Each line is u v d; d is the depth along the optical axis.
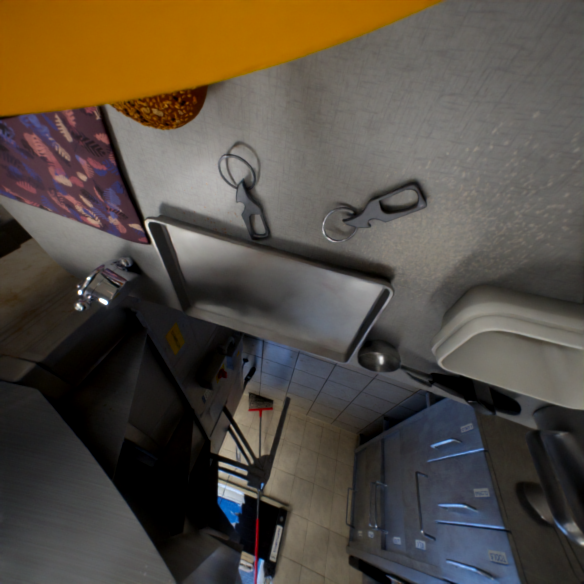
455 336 0.245
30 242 0.567
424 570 1.449
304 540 2.461
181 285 0.402
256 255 0.313
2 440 0.363
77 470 0.348
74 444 0.363
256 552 2.361
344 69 0.177
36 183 0.325
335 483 2.724
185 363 0.911
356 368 1.923
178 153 0.250
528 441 0.345
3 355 0.427
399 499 1.847
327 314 0.360
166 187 0.282
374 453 2.369
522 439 1.258
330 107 0.191
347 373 2.021
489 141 0.184
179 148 0.246
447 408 1.498
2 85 0.051
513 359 0.282
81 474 0.346
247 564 2.341
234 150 0.231
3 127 0.283
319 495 2.650
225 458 1.554
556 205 0.203
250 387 2.906
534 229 0.217
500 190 0.202
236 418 2.960
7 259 0.534
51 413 0.382
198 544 0.981
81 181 0.303
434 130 0.186
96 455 0.443
